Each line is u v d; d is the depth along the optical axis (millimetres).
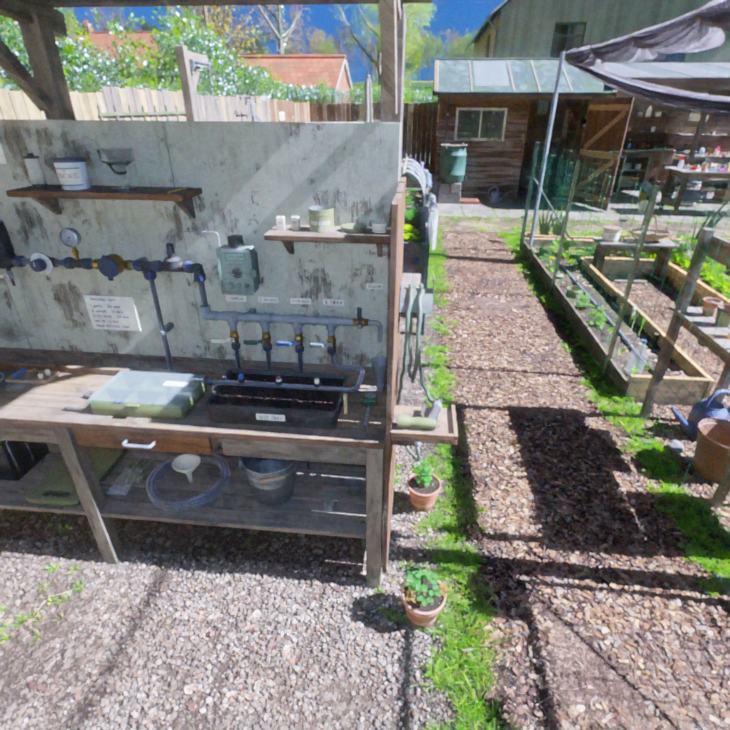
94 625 1817
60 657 1710
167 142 1622
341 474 2137
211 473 2126
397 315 1577
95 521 1935
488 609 1855
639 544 2170
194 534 2194
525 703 1591
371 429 1652
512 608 1882
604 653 1736
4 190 1760
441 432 1572
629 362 3520
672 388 3152
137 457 2220
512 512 2337
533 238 6461
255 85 10955
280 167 1625
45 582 1976
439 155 9889
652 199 2898
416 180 6450
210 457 2167
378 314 1850
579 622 1840
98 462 2145
